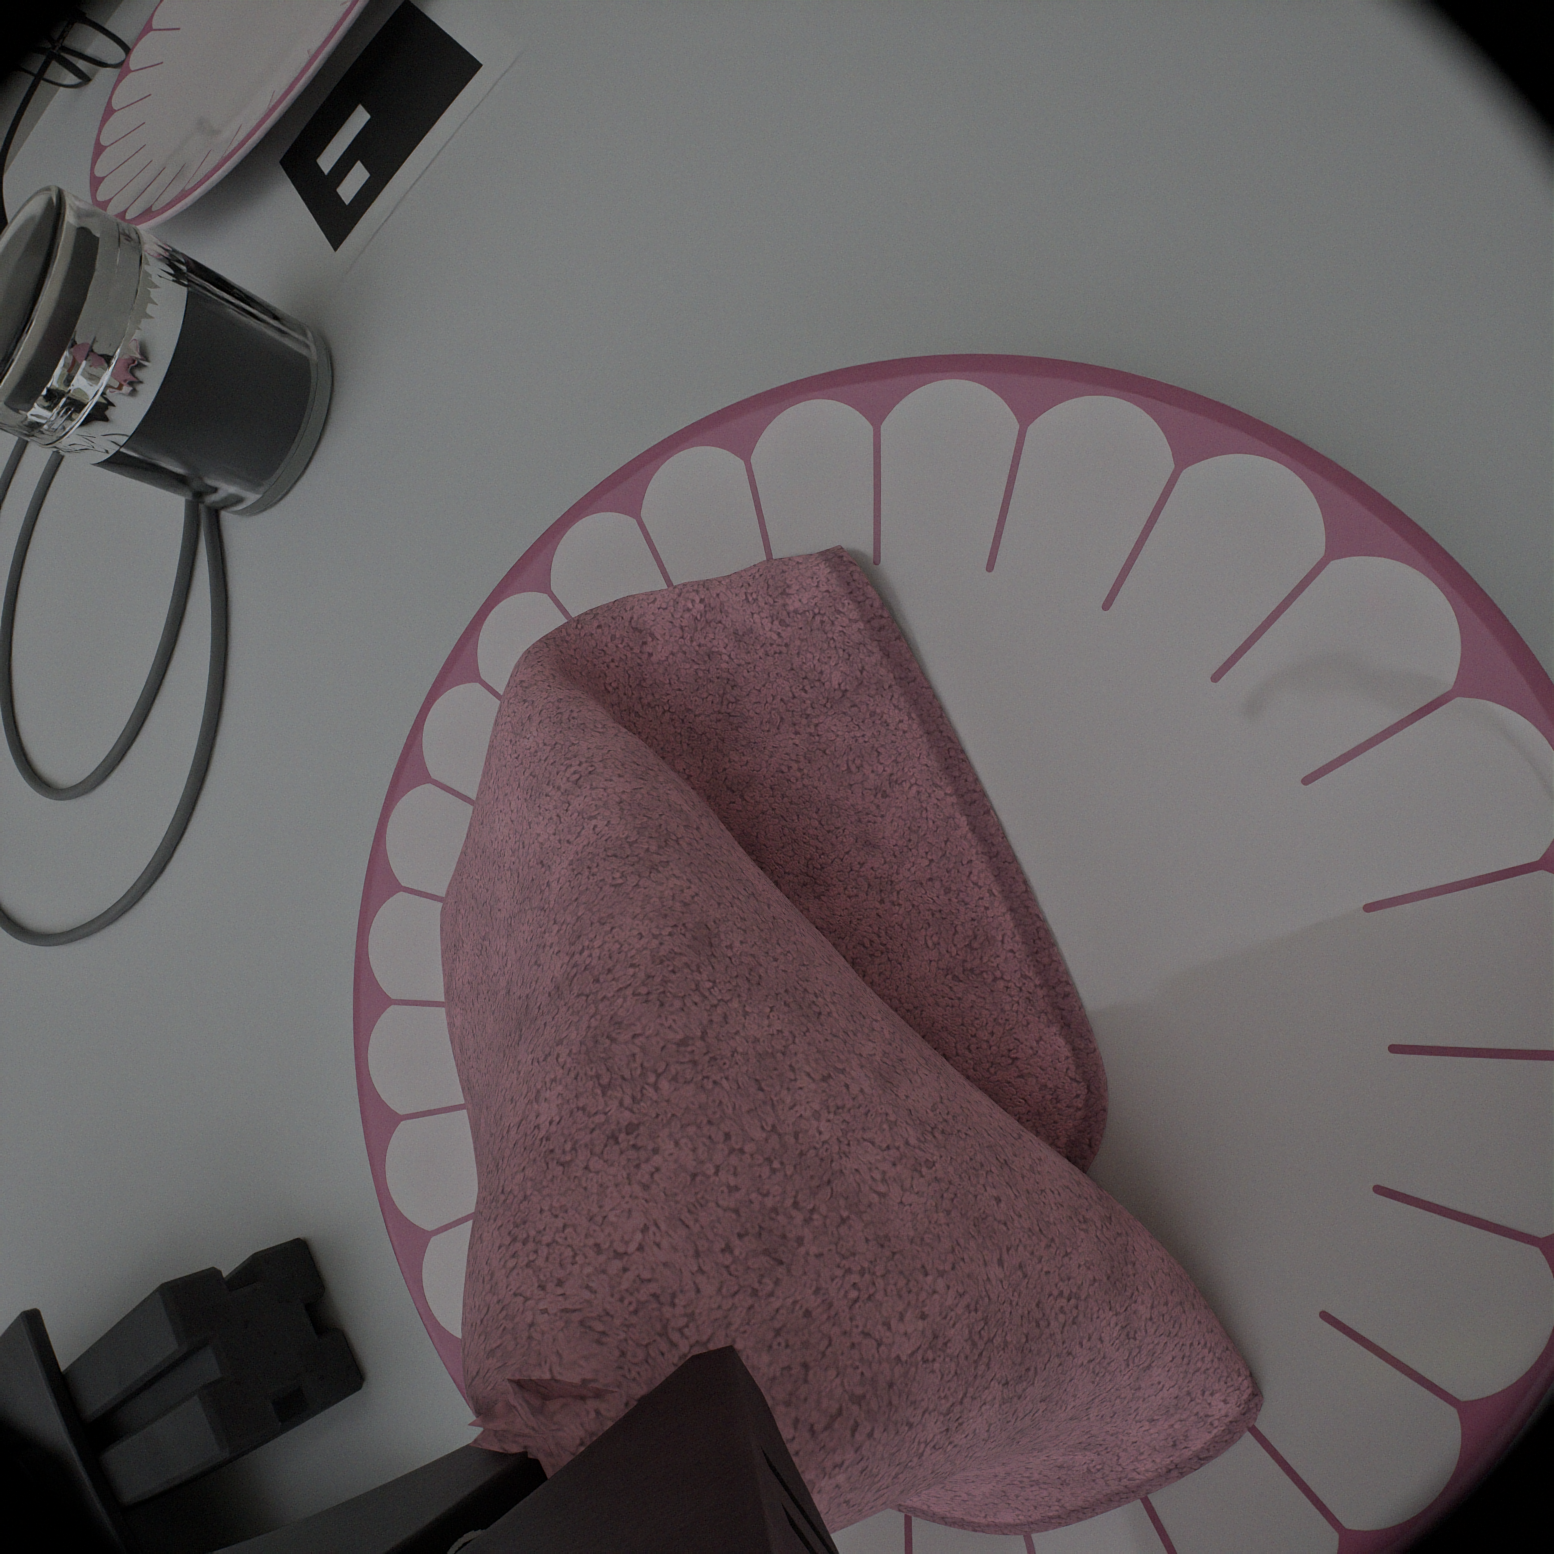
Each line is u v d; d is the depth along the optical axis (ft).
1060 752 0.438
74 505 1.041
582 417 0.649
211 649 0.816
